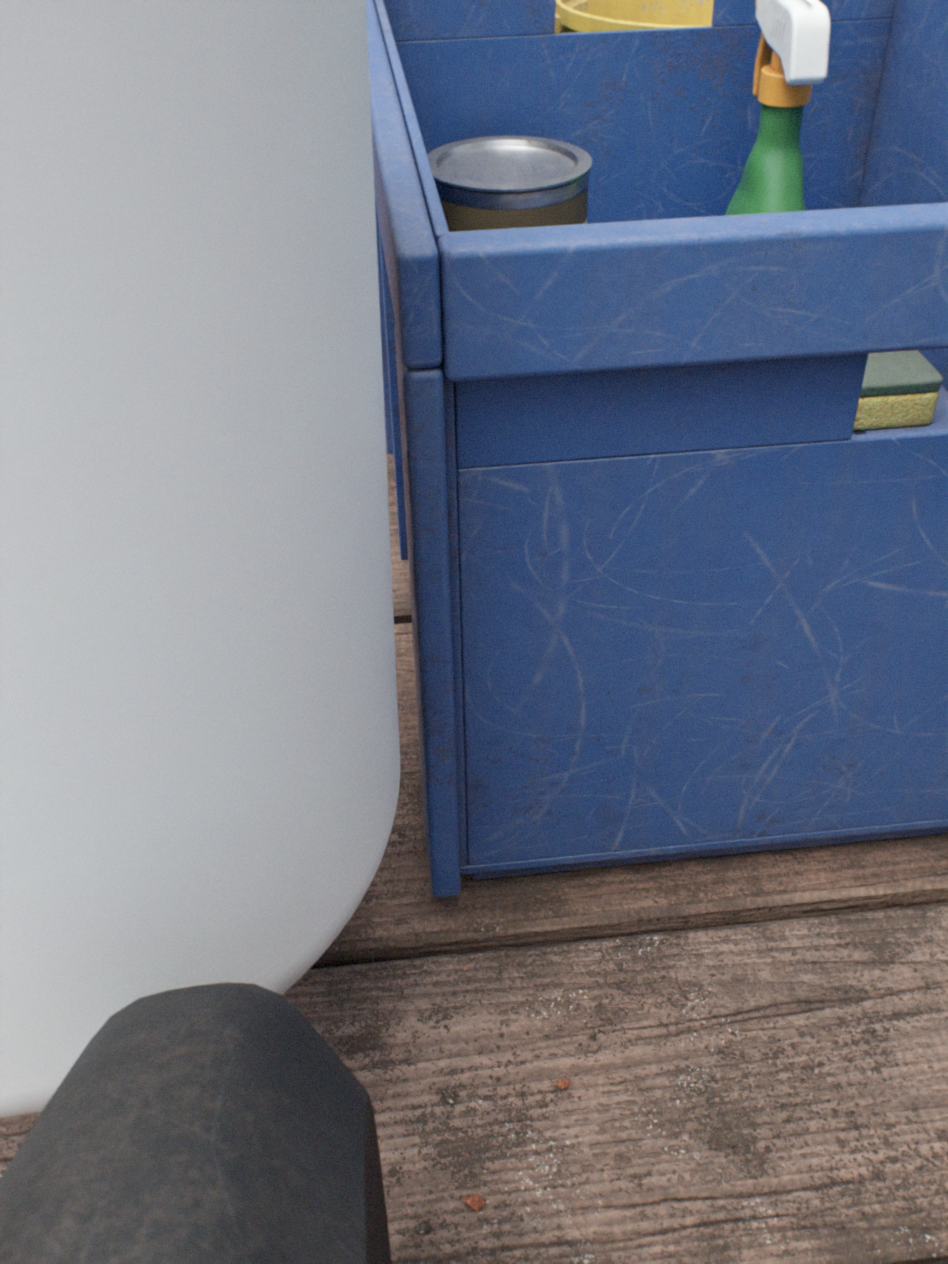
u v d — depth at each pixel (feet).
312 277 0.779
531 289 1.108
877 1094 1.447
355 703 1.030
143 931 0.932
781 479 1.316
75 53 0.577
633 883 1.702
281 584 0.860
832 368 1.238
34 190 0.596
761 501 1.331
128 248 0.644
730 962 1.597
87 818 0.838
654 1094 1.453
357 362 0.882
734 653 1.467
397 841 1.770
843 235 1.109
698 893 1.686
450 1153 1.400
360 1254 0.593
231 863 0.955
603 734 1.527
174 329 0.689
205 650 0.825
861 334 1.174
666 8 3.586
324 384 0.831
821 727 1.563
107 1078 0.614
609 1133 1.415
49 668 0.753
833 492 1.335
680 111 2.872
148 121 0.620
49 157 0.592
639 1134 1.414
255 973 1.050
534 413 1.232
